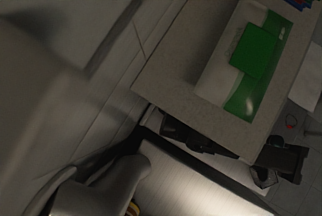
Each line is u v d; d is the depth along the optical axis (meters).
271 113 0.388
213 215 0.745
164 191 0.758
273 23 0.372
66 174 0.283
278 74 0.399
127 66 0.308
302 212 1.669
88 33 0.174
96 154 0.446
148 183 0.761
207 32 0.409
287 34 0.384
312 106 0.907
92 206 0.289
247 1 0.395
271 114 0.387
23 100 0.078
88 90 0.224
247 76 0.350
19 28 0.095
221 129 0.382
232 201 0.754
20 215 0.218
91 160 0.431
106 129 0.406
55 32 0.134
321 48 0.952
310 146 1.762
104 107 0.314
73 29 0.151
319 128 1.787
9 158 0.075
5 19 0.089
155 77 0.395
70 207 0.266
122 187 0.402
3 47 0.081
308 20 0.419
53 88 0.080
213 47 0.405
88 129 0.299
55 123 0.090
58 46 0.146
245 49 0.349
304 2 0.392
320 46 0.953
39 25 0.117
